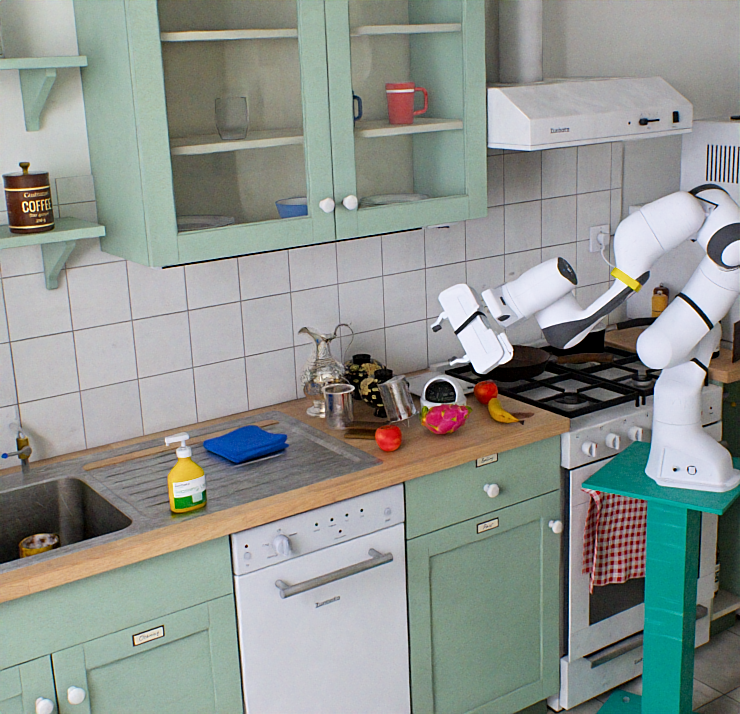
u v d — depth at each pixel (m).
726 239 2.332
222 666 2.432
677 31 3.661
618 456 2.853
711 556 3.318
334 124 2.633
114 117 2.463
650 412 3.037
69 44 2.552
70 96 2.577
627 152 3.642
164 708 2.379
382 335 3.215
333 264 3.070
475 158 2.894
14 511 2.536
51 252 2.546
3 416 2.630
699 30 3.719
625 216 3.697
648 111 3.003
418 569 2.702
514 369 3.155
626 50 3.548
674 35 3.657
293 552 2.468
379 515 2.586
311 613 2.536
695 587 2.821
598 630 3.089
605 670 3.158
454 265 3.314
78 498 2.591
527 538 2.908
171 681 2.375
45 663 2.191
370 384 2.879
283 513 2.406
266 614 2.465
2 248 2.351
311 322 3.068
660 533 2.742
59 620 2.190
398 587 2.670
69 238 2.428
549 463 2.887
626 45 3.543
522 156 3.379
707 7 3.718
